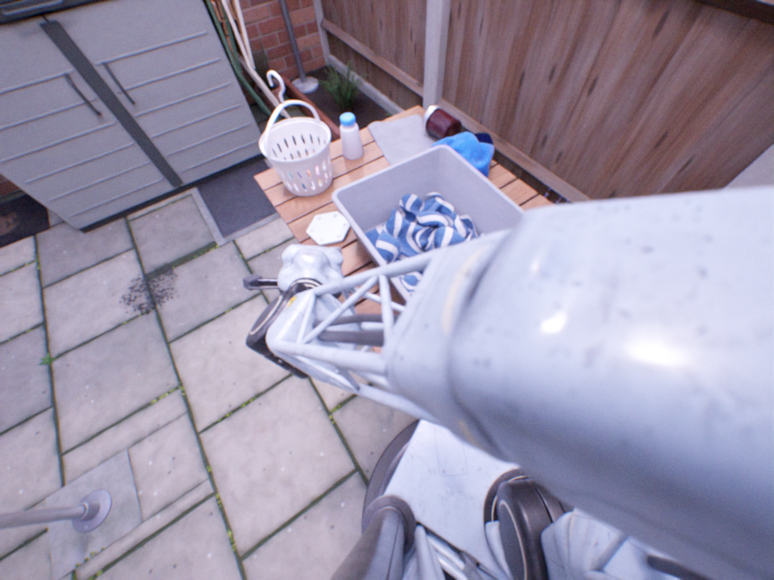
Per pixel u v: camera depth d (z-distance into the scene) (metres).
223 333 1.419
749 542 0.053
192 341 1.404
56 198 1.553
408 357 0.107
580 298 0.074
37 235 1.763
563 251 0.084
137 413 1.253
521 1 1.089
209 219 1.784
